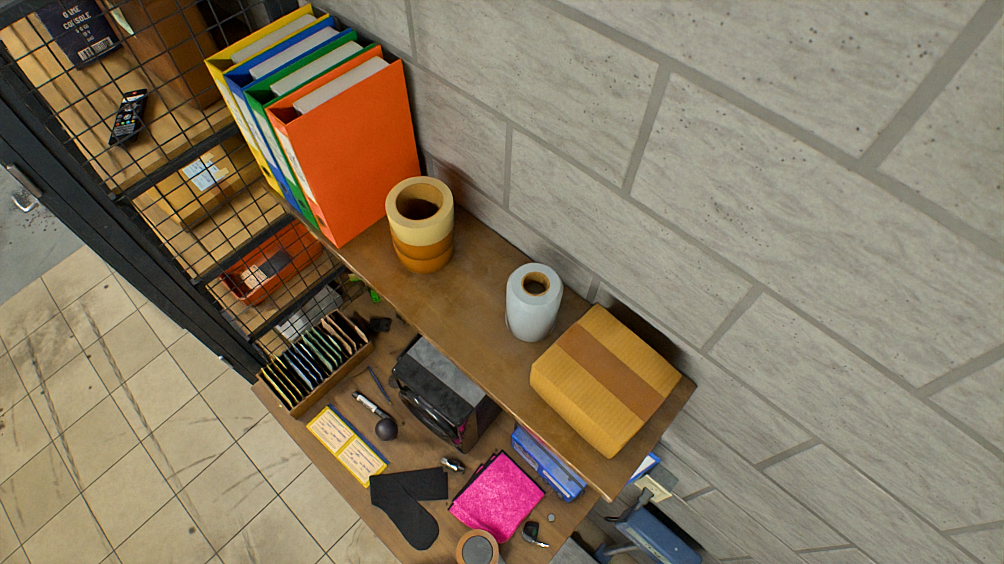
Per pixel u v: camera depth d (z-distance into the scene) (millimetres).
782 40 389
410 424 1405
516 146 742
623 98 545
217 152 1304
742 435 821
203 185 1243
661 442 1064
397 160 904
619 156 608
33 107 1358
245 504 2080
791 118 427
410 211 887
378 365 1494
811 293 533
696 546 1352
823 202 456
